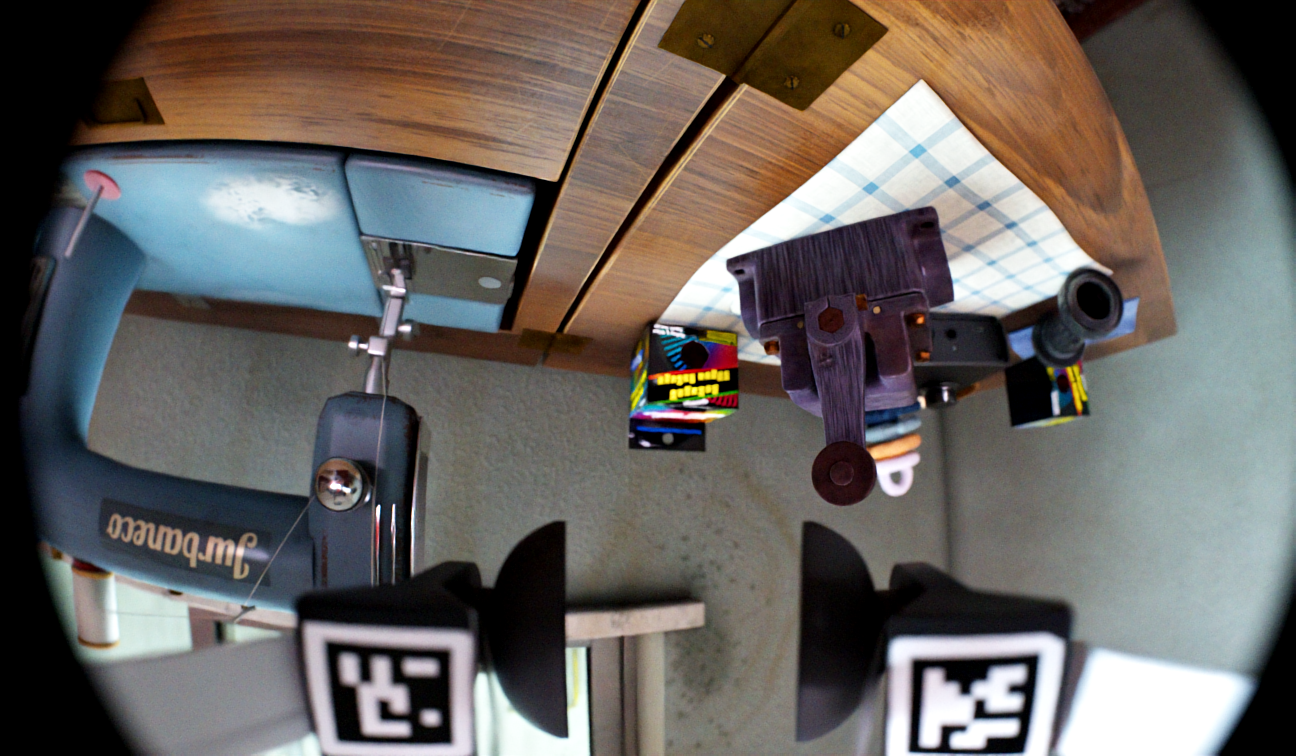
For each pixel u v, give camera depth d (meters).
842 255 0.198
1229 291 0.306
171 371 0.283
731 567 0.537
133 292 0.191
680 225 0.208
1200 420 0.355
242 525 0.134
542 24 0.099
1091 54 0.457
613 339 0.359
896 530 0.695
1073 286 0.205
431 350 0.376
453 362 0.446
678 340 0.323
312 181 0.140
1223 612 0.252
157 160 0.092
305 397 0.362
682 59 0.115
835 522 0.633
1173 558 0.359
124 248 0.125
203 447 0.292
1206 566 0.303
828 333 0.177
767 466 0.598
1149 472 0.428
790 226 0.205
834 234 0.202
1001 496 0.681
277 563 0.137
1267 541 0.214
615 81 0.124
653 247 0.227
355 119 0.121
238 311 0.260
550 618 0.054
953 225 0.190
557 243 0.220
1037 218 0.170
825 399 0.176
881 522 0.681
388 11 0.083
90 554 0.081
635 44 0.109
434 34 0.096
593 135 0.148
